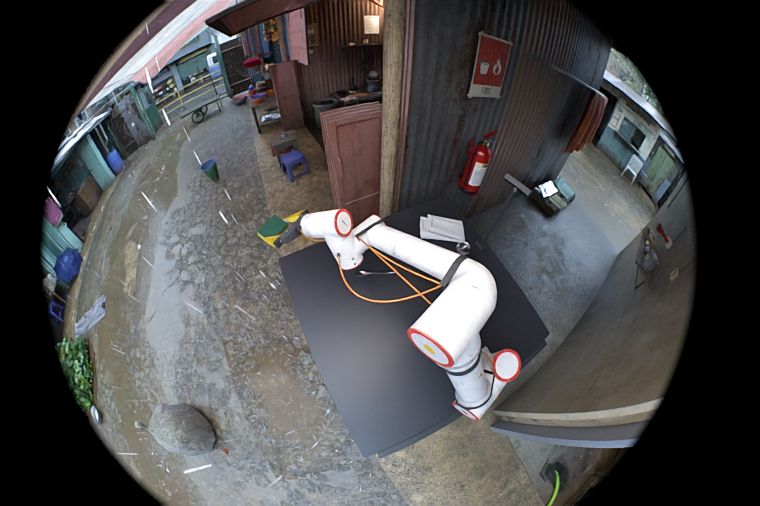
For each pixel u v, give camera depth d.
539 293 1.773
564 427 0.581
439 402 0.742
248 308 1.765
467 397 0.521
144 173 3.326
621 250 2.033
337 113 1.030
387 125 0.970
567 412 0.586
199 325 1.660
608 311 1.095
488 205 2.244
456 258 0.512
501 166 1.752
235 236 2.185
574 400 0.624
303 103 3.190
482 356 0.772
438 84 0.895
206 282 1.891
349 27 2.312
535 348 0.822
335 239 0.648
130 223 2.454
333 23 2.172
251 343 1.604
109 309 1.617
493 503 0.772
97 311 1.498
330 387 0.786
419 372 0.814
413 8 0.518
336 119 0.986
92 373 1.002
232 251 2.076
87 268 1.935
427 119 1.056
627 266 1.320
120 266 1.992
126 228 2.398
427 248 0.569
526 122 1.380
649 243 0.867
